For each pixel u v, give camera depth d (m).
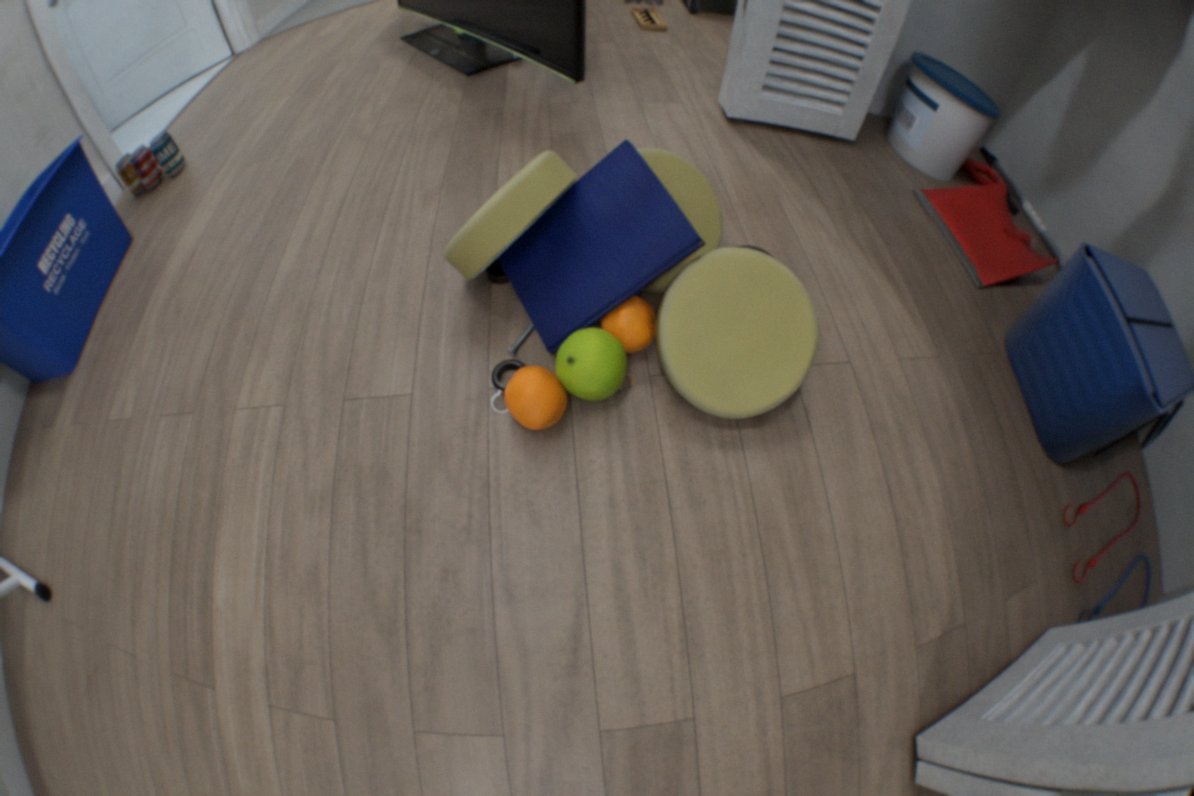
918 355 0.479
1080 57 0.324
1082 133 0.430
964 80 0.550
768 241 0.553
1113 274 0.287
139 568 0.340
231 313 0.504
